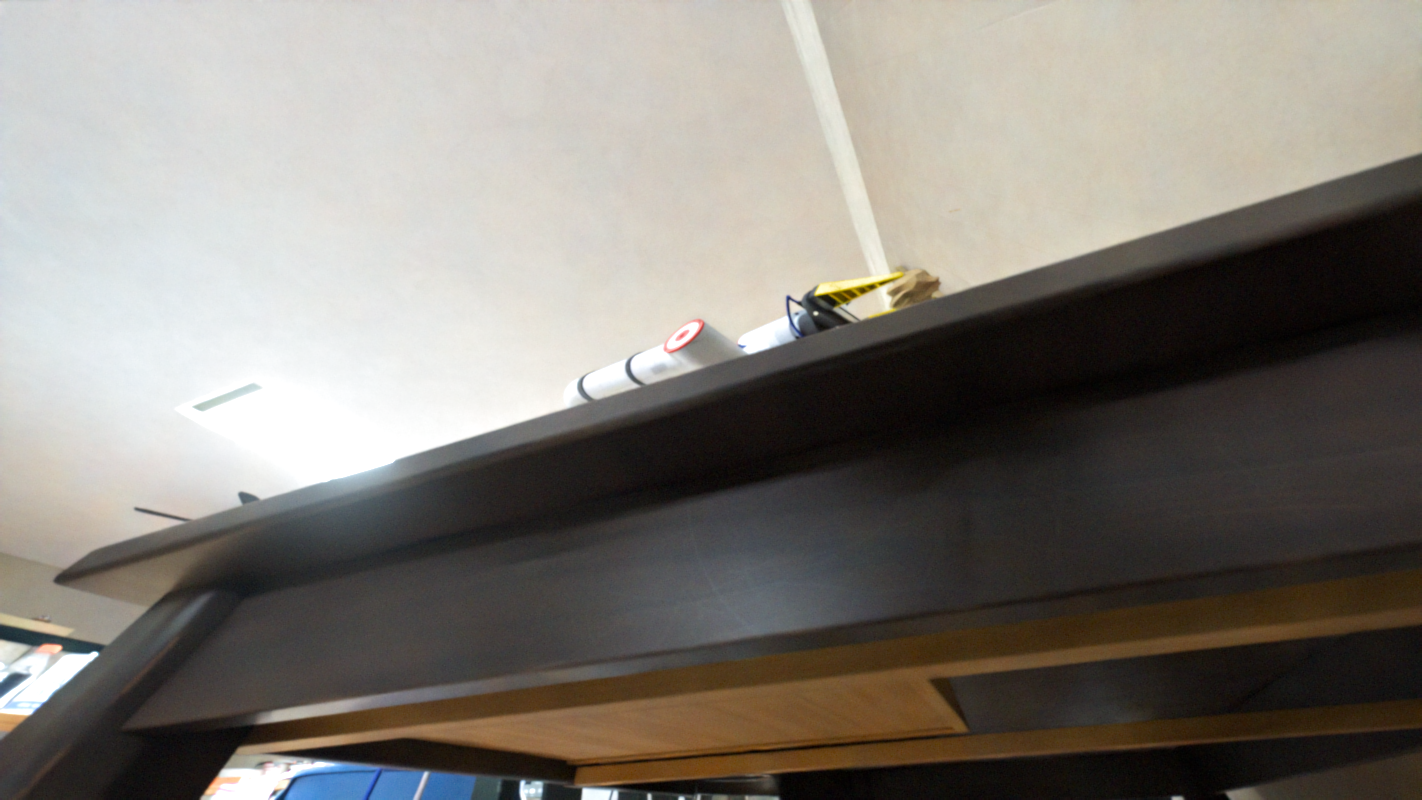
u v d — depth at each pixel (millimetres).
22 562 3447
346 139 1486
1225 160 424
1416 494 112
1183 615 154
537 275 1857
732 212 1690
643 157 1547
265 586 279
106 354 2091
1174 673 525
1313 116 349
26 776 196
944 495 160
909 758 386
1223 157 424
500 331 2053
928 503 159
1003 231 853
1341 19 310
